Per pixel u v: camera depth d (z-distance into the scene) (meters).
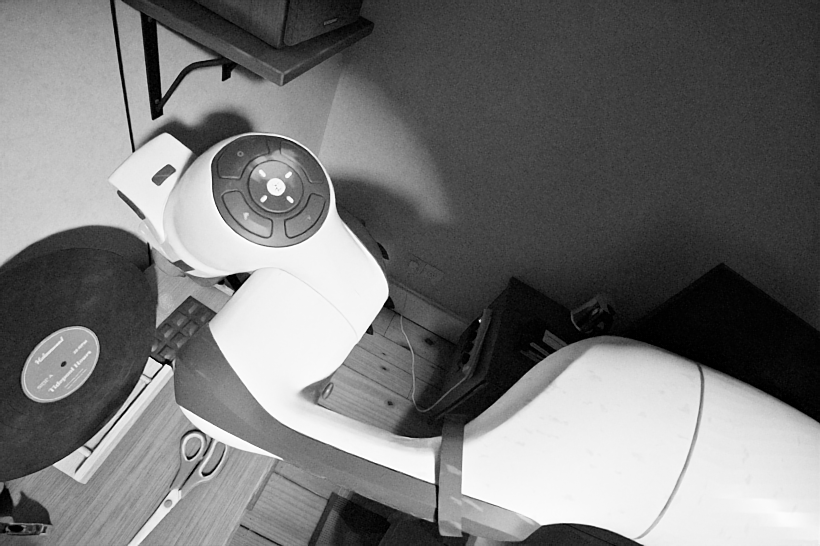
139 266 0.721
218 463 0.580
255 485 0.584
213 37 0.405
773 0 0.738
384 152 1.330
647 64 0.907
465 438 0.208
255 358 0.242
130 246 0.665
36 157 0.410
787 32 0.764
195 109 0.646
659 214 1.155
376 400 1.590
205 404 0.226
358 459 0.210
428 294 1.743
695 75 0.885
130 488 0.514
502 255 1.465
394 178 1.389
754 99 0.871
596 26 0.890
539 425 0.199
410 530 1.214
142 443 0.552
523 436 0.199
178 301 0.698
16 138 0.376
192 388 0.229
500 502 0.191
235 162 0.213
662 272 1.285
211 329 0.254
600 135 1.063
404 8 1.000
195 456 0.565
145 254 0.722
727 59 0.839
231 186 0.209
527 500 0.189
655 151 1.039
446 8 0.970
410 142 1.273
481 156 1.228
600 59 0.936
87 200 0.518
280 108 0.947
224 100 0.712
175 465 0.554
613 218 1.218
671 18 0.826
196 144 0.703
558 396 0.204
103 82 0.446
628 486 0.181
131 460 0.533
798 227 1.028
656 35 0.859
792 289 1.157
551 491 0.188
